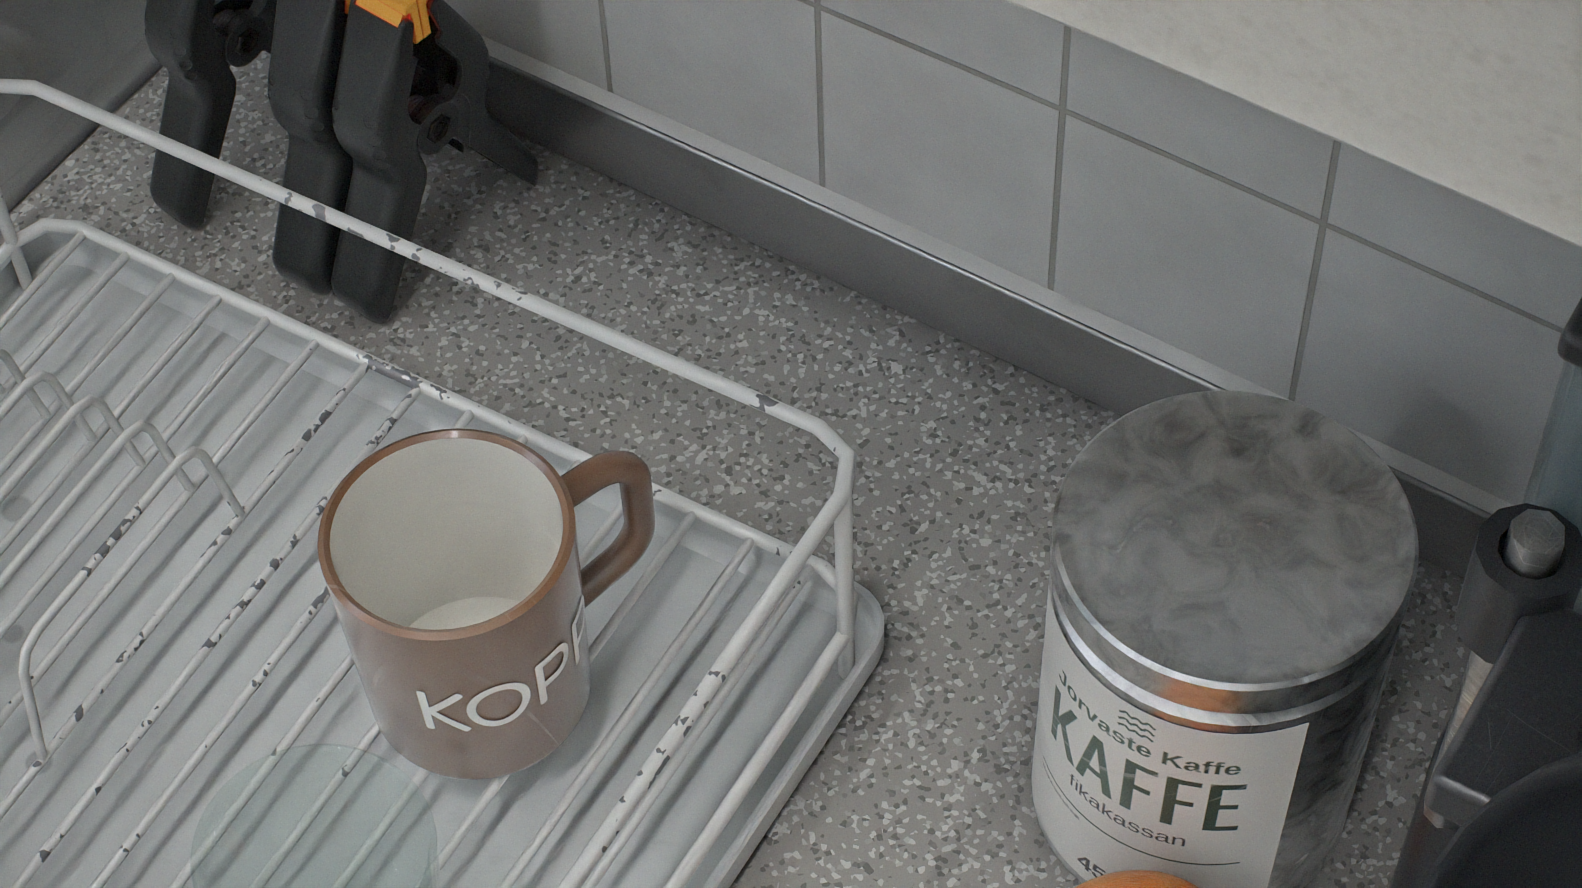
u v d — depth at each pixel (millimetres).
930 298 1034
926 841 908
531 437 979
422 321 1057
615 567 907
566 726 888
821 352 1041
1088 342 997
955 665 952
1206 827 829
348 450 1013
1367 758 922
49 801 919
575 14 1042
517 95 1096
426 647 817
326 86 996
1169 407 828
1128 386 1002
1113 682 792
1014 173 960
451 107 1019
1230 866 849
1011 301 1006
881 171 1004
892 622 964
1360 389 935
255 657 956
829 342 1044
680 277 1067
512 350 1046
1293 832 844
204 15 1021
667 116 1056
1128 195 933
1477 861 574
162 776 925
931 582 974
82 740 935
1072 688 818
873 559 981
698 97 1036
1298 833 847
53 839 878
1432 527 957
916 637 959
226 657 956
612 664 951
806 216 1042
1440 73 365
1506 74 358
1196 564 792
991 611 965
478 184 1102
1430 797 597
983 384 1030
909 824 912
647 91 1052
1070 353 1008
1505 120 364
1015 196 969
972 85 939
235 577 978
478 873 900
